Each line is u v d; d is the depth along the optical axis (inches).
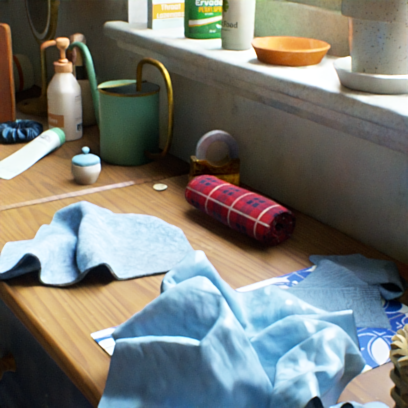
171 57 51.05
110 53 61.33
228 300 30.22
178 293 27.07
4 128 54.97
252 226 38.40
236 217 39.25
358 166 40.23
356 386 27.70
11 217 41.49
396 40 37.33
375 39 37.54
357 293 33.60
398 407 23.68
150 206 43.52
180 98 53.74
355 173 40.51
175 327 26.80
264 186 47.44
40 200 45.20
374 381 28.03
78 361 28.73
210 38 51.80
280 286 34.62
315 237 40.07
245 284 34.90
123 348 25.67
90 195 44.89
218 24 51.64
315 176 43.25
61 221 40.44
